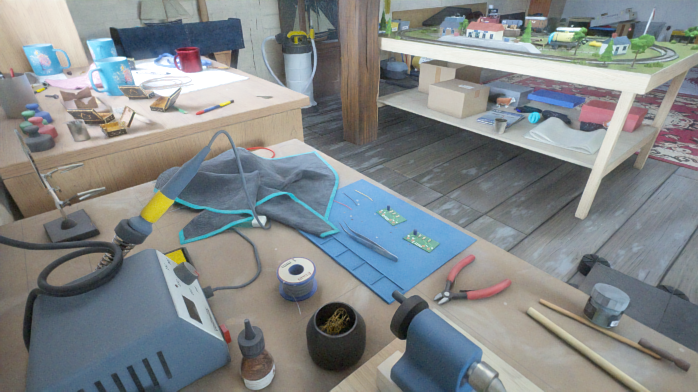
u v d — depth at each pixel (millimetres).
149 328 321
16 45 1410
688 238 1828
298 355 402
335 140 2988
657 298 1417
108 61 1144
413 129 3176
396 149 2814
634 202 2117
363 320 402
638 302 1401
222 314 453
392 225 604
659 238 1831
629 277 1515
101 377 308
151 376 336
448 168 2522
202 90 1177
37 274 521
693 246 1775
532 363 390
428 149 2804
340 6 2497
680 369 384
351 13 2435
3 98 927
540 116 2535
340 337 368
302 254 548
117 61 1091
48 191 563
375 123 2907
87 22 2860
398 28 4481
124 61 1110
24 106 951
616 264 1672
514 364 390
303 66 3400
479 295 462
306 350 407
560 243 1807
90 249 406
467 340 291
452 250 548
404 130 3160
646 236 1846
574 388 367
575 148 2048
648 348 405
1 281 510
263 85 1222
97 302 354
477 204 2121
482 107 2603
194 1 3264
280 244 570
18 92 934
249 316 449
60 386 291
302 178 741
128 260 400
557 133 2173
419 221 614
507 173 2446
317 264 528
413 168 2532
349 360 378
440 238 573
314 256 544
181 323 333
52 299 364
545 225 1936
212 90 1175
